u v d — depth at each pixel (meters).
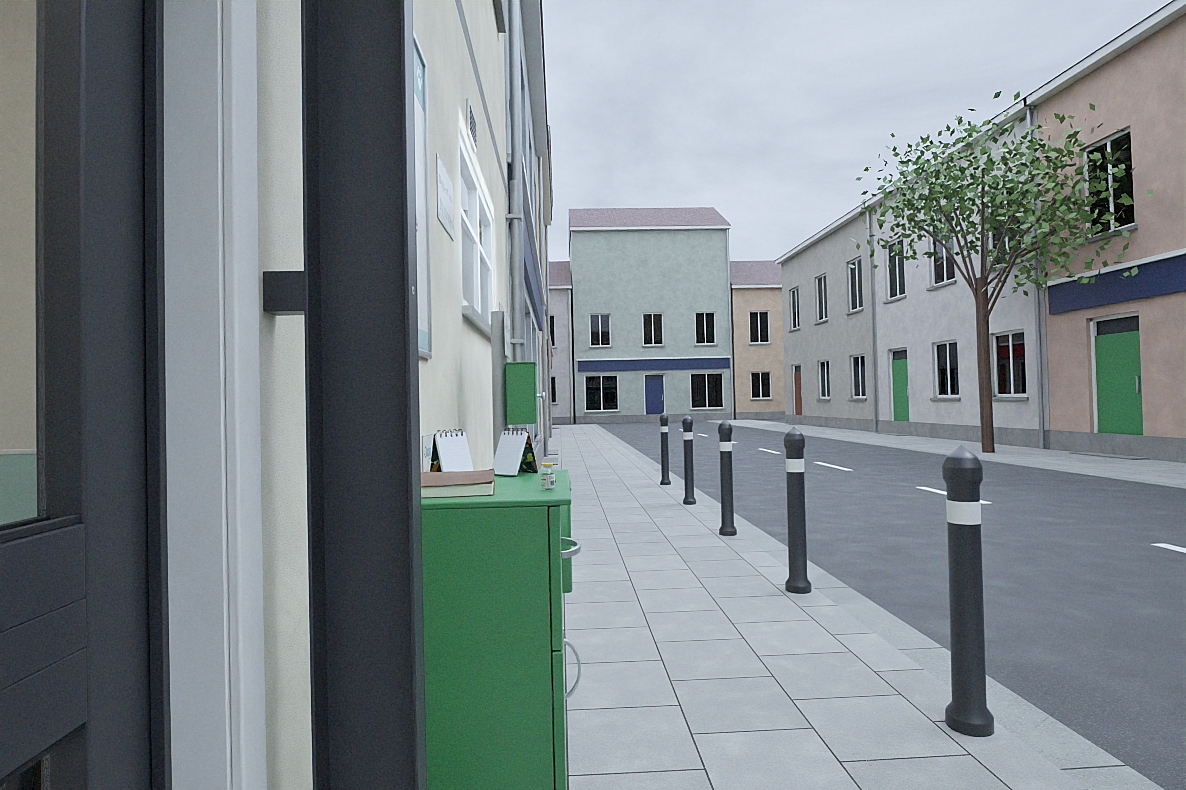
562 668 1.073
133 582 0.655
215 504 0.692
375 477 0.832
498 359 2.402
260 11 0.806
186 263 0.696
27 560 0.525
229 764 0.691
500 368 2.403
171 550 0.689
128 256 0.659
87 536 0.593
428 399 1.795
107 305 0.627
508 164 5.025
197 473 0.692
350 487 0.831
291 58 0.900
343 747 0.824
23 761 0.514
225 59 0.708
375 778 0.825
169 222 0.696
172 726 0.686
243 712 0.698
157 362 0.681
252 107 0.750
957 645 2.069
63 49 0.598
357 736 0.825
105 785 0.606
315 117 0.827
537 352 10.954
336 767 0.823
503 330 2.412
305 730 0.896
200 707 0.687
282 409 0.848
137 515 0.664
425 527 1.066
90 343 0.603
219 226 0.699
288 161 0.884
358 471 0.831
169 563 0.689
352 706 0.825
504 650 1.068
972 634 2.044
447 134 2.209
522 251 4.947
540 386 12.222
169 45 0.700
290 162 0.890
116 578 0.630
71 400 0.592
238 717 0.695
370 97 0.842
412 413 0.800
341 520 0.829
